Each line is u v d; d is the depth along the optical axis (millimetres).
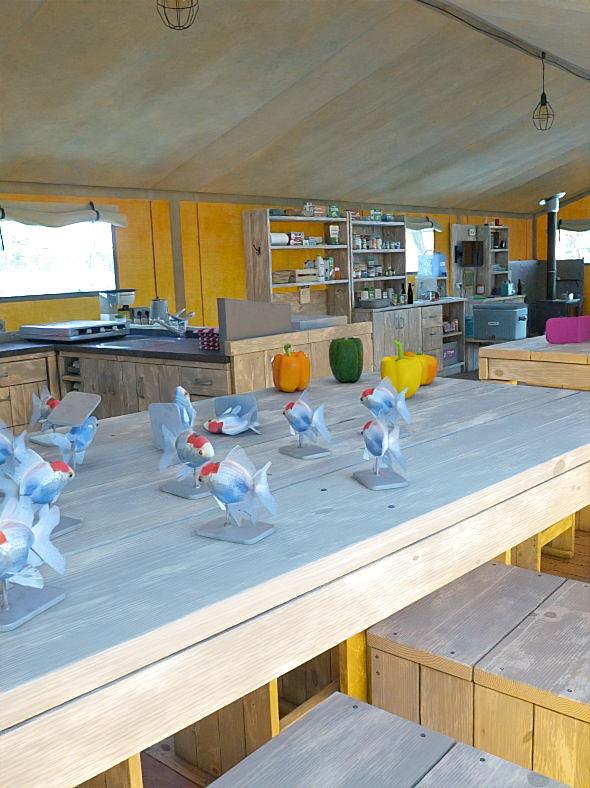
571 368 2121
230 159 5844
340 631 741
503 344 2380
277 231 7148
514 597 1378
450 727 1199
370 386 1685
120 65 3987
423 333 8202
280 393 1640
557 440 1127
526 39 5034
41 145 4650
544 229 11547
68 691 535
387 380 1494
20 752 512
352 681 1994
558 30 4344
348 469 1016
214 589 652
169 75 4248
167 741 2187
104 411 4501
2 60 3677
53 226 5238
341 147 6222
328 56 4642
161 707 594
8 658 545
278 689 2339
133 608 620
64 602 636
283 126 5510
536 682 1096
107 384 4371
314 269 7101
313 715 1041
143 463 1086
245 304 3864
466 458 1047
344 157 6483
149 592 651
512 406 1390
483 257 9973
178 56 4087
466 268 9853
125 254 5838
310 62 4641
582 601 1348
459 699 1180
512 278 10914
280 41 4255
